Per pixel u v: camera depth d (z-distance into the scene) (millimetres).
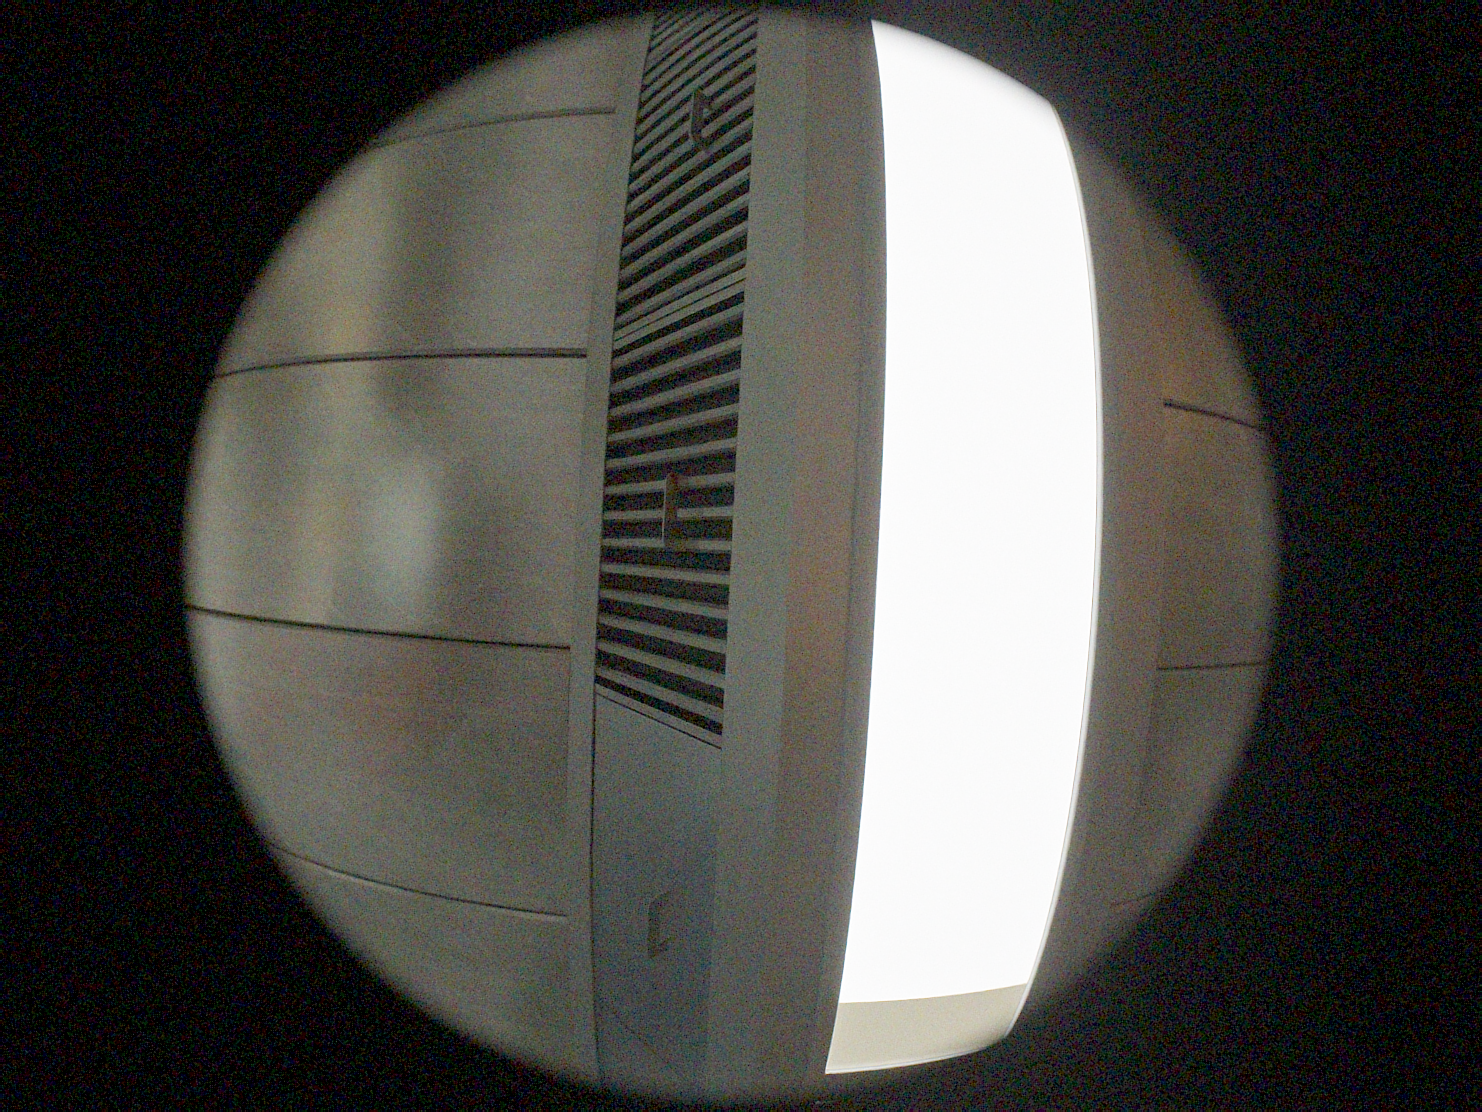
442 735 712
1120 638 441
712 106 548
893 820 437
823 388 441
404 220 713
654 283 616
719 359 532
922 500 437
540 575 714
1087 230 430
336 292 713
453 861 714
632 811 602
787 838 441
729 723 486
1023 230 437
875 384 429
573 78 713
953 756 437
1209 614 714
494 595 714
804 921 441
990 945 437
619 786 623
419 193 714
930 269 437
